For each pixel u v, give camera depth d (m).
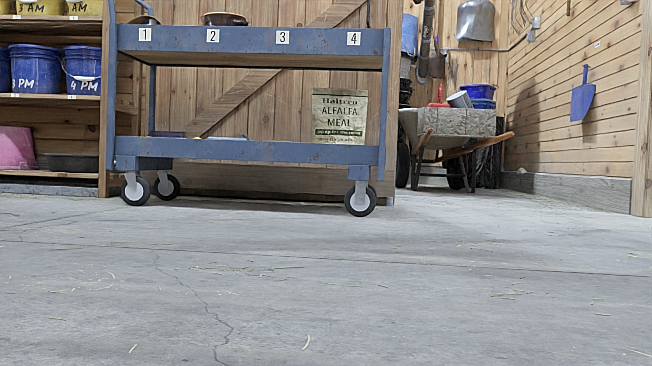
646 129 2.978
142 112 3.224
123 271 1.100
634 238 2.001
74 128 3.266
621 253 1.615
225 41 2.392
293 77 3.074
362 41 2.338
